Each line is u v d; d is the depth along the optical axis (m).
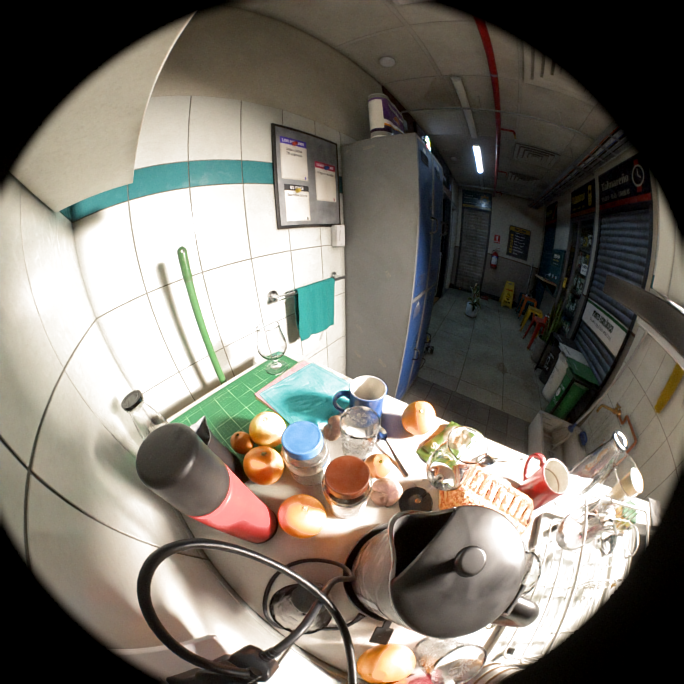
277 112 0.432
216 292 0.642
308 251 0.901
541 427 0.969
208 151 0.377
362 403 0.399
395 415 0.471
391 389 1.358
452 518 0.110
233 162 0.461
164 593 0.058
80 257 0.234
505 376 1.773
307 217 0.801
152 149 0.241
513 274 3.397
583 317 1.097
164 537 0.149
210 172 0.427
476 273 4.061
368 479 0.228
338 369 1.487
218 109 0.289
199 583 0.117
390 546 0.106
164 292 0.494
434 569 0.078
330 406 0.500
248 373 0.629
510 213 2.744
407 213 0.772
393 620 0.062
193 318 0.605
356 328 1.316
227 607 0.105
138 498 0.165
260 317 0.832
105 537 0.057
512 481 0.271
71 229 0.167
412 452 0.382
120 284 0.369
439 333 2.612
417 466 0.354
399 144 0.585
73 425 0.107
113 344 0.398
